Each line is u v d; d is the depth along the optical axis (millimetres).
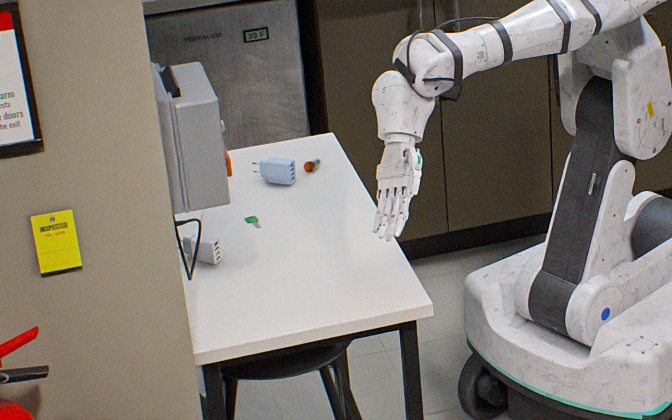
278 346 3011
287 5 4221
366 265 3204
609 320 3717
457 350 4308
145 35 2478
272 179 3512
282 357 3479
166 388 2741
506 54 3138
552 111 4576
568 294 3671
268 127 4345
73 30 2440
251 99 4297
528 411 3880
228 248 3282
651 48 3547
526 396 3865
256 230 3341
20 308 2599
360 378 4215
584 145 3671
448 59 3062
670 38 4597
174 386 2744
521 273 3754
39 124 2471
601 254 3684
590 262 3664
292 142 3681
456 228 4635
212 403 3048
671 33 4591
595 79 3669
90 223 2576
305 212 3399
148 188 2582
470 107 4490
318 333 3026
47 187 2529
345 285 3143
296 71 4304
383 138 3115
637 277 3750
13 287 2580
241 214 3402
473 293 3842
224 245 3293
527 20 3158
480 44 3113
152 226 2611
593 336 3689
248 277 3182
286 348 3056
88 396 2702
